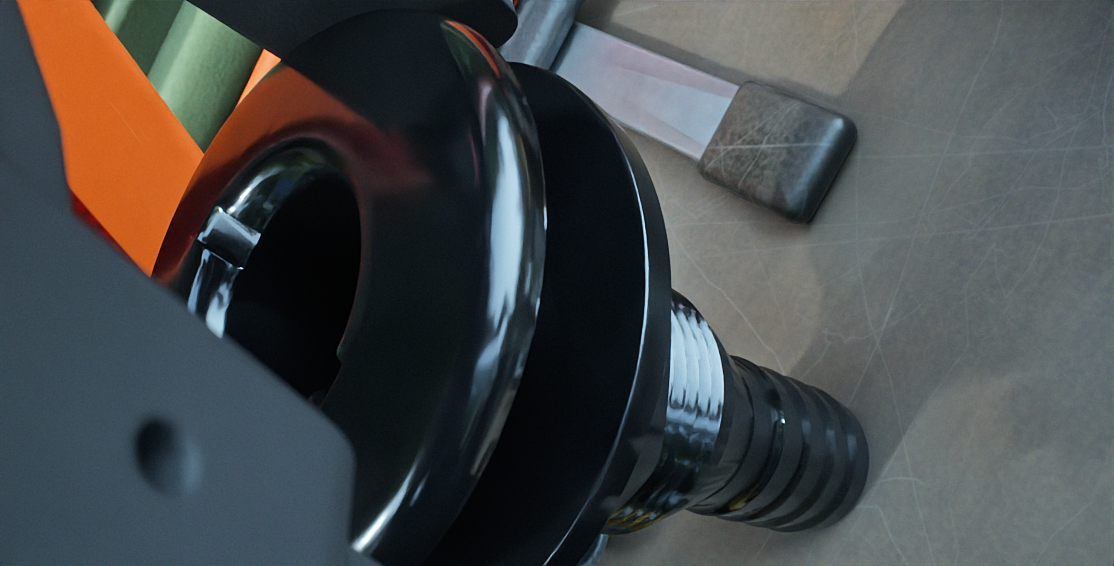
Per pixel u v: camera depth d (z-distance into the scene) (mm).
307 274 110
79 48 163
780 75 181
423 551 79
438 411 77
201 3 100
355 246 110
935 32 163
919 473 147
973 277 149
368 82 93
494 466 94
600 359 89
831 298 163
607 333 89
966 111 156
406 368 79
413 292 81
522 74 106
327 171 96
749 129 175
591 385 88
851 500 149
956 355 147
